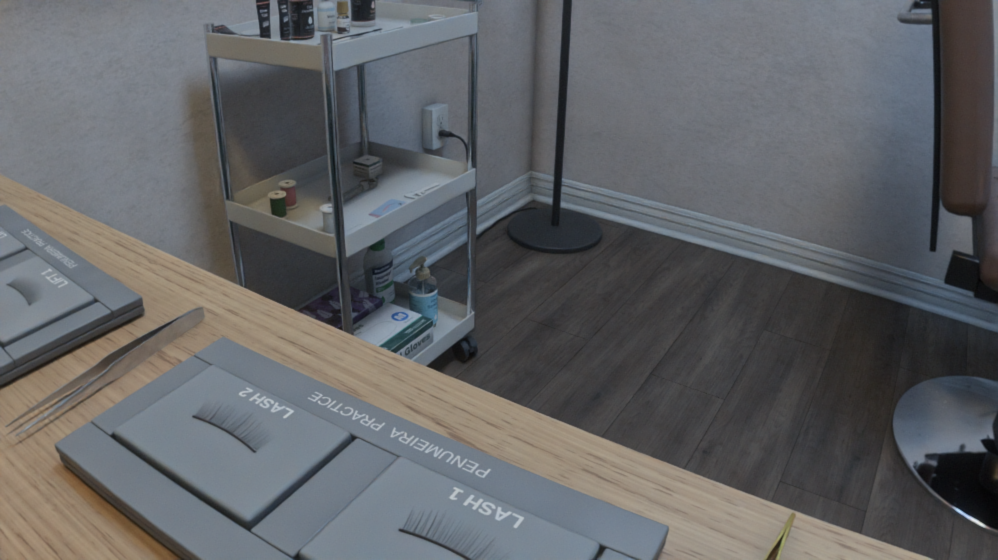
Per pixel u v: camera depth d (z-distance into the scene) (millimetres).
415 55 1849
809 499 1315
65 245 437
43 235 423
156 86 1238
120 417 276
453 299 1960
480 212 2328
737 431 1498
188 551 220
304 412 280
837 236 2048
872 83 1821
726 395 1607
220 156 1312
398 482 249
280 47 1112
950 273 1151
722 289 2033
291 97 1533
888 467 1383
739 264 2169
